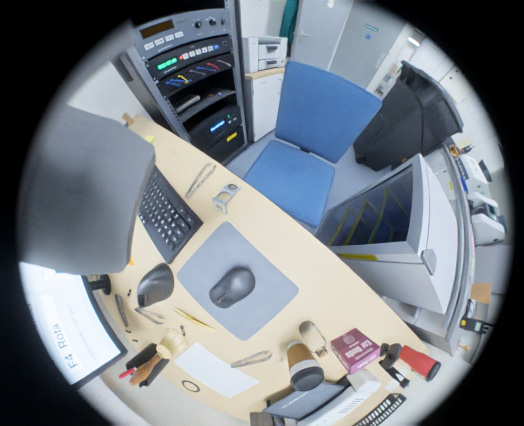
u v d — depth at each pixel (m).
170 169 0.278
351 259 0.424
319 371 0.114
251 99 0.629
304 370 0.119
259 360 0.196
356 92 0.229
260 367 0.194
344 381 0.161
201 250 0.240
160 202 0.245
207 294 0.224
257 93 0.594
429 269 0.130
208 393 0.158
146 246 0.237
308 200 0.563
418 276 0.168
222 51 0.239
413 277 0.186
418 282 0.176
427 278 0.142
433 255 0.134
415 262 0.158
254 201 0.267
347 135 0.412
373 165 1.106
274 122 1.037
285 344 0.211
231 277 0.200
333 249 0.527
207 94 0.508
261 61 0.395
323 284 0.240
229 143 0.892
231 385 0.173
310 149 0.597
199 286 0.226
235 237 0.248
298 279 0.241
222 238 0.247
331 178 0.609
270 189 0.573
